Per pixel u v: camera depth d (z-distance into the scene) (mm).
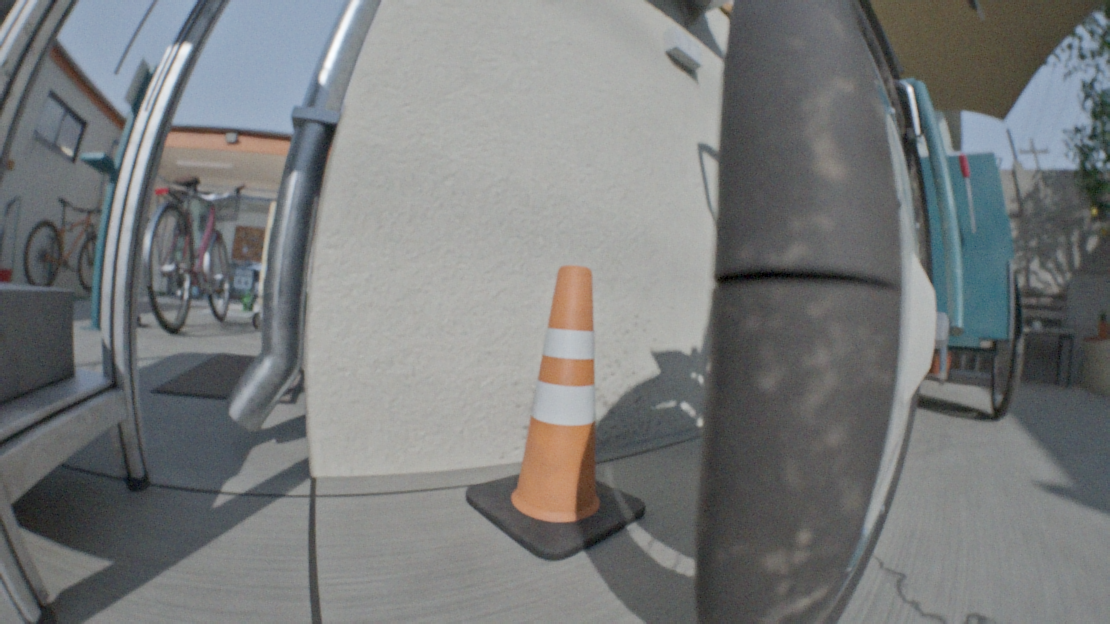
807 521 57
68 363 155
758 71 68
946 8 833
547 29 620
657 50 802
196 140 3218
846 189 55
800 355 59
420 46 490
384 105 472
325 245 446
